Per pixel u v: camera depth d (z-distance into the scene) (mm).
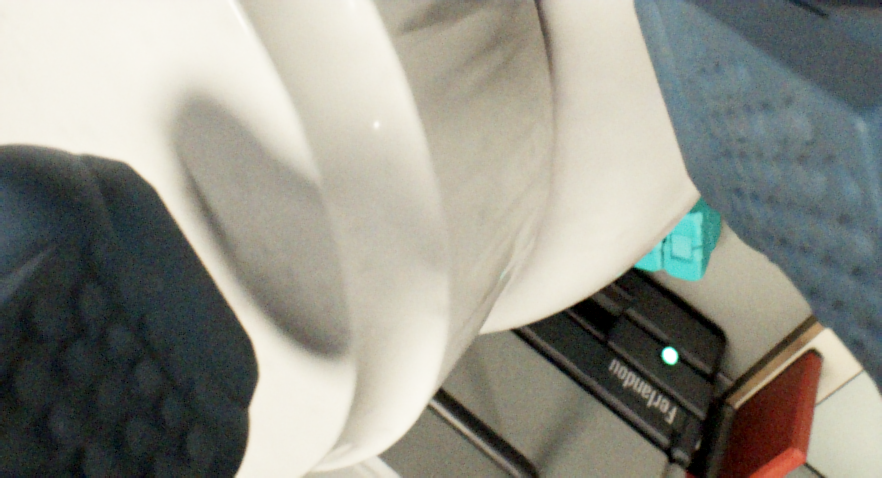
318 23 78
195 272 70
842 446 392
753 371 406
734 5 56
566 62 114
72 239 59
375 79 81
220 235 88
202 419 67
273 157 79
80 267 59
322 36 78
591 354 360
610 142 124
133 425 58
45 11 84
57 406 52
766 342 402
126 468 56
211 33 75
